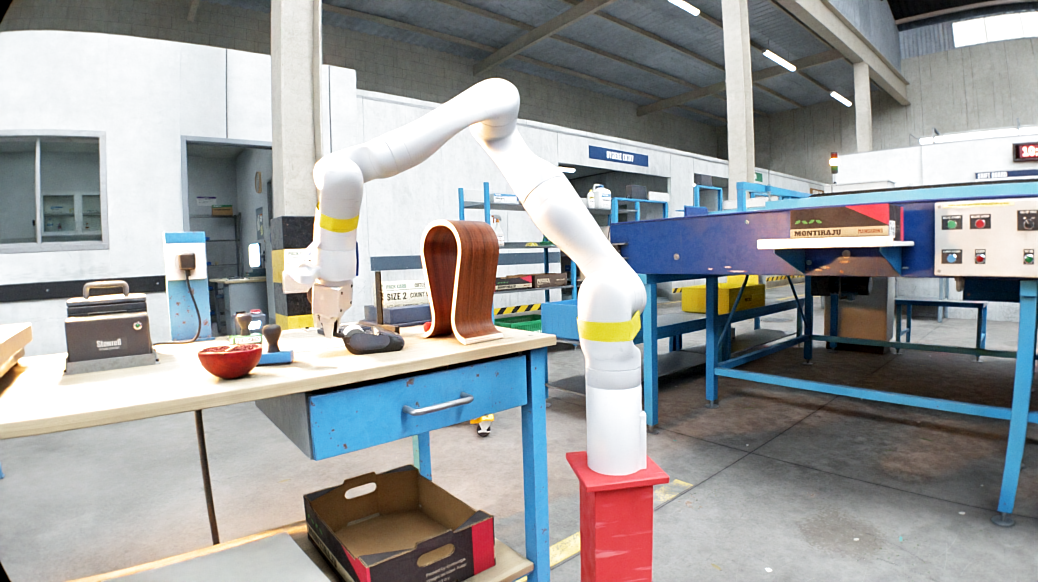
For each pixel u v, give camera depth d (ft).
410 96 33.631
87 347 2.643
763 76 39.344
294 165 10.114
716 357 9.507
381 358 2.953
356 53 31.060
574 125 43.718
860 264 5.639
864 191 9.195
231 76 14.662
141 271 13.388
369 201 17.948
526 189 2.864
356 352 3.067
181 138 13.856
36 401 2.007
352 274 2.879
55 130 11.746
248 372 2.519
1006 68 36.698
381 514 4.432
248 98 15.033
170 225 13.833
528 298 22.943
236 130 14.869
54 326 11.996
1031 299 4.425
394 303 4.416
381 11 28.648
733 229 6.836
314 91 10.244
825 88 44.392
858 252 5.647
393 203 18.544
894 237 4.746
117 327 2.746
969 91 39.364
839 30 30.797
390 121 18.334
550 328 9.723
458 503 3.986
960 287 4.771
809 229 5.176
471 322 3.480
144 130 13.236
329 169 2.580
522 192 2.894
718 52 36.963
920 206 5.105
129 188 13.086
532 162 2.933
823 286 10.122
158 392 2.220
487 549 3.611
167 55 13.459
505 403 3.391
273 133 10.066
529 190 2.850
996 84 37.567
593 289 2.619
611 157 26.257
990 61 37.639
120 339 2.757
